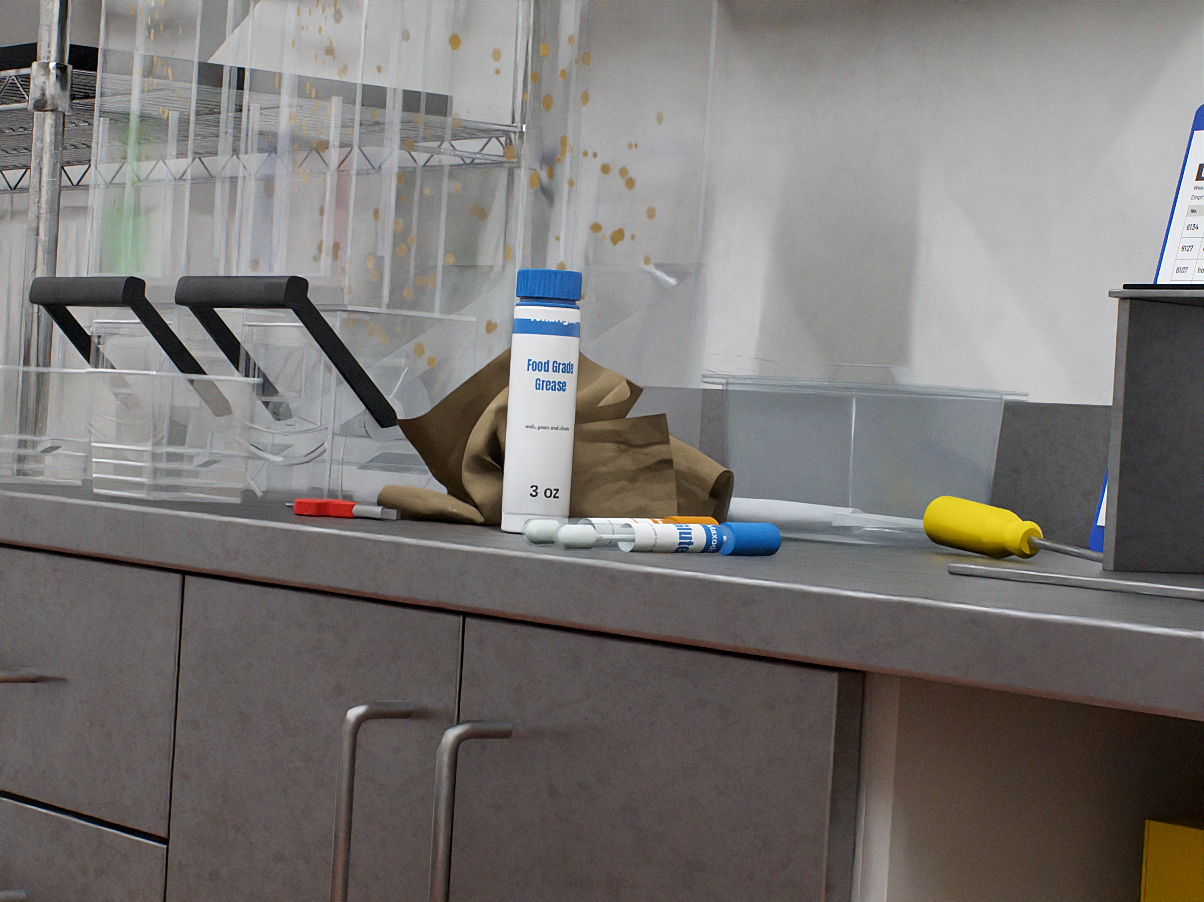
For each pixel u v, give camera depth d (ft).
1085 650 4.077
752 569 4.908
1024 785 4.742
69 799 6.499
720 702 4.803
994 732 4.699
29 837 6.636
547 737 5.159
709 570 4.778
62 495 6.479
